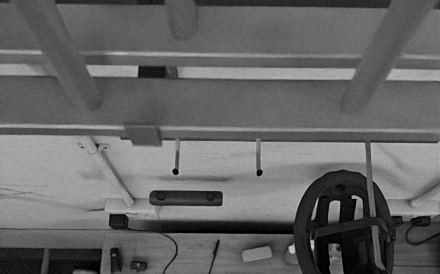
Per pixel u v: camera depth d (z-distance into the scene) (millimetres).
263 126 438
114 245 1376
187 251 1372
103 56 436
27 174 1044
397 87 455
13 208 1349
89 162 963
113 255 1329
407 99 450
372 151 888
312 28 442
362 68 380
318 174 1023
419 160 933
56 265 2194
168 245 1378
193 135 451
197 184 1104
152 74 485
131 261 1330
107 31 439
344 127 439
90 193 1188
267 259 1366
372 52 357
